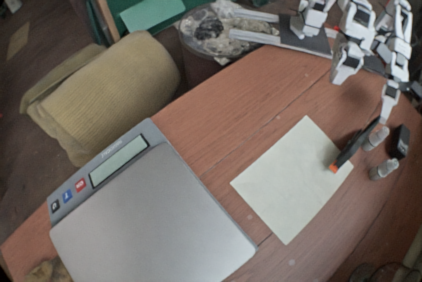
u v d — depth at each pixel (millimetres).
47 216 377
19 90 1485
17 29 2022
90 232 298
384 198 397
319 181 421
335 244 365
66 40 1720
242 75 527
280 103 496
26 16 2162
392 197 397
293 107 492
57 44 1708
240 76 526
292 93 508
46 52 1673
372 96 515
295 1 1931
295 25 560
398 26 326
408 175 417
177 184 336
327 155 444
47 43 1739
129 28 1203
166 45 1602
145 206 321
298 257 359
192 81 1012
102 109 705
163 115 482
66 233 293
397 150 409
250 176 427
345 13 269
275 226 387
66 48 1664
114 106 760
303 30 522
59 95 569
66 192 361
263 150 450
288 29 572
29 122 1336
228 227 310
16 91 1483
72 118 593
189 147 452
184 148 451
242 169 434
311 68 544
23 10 2314
